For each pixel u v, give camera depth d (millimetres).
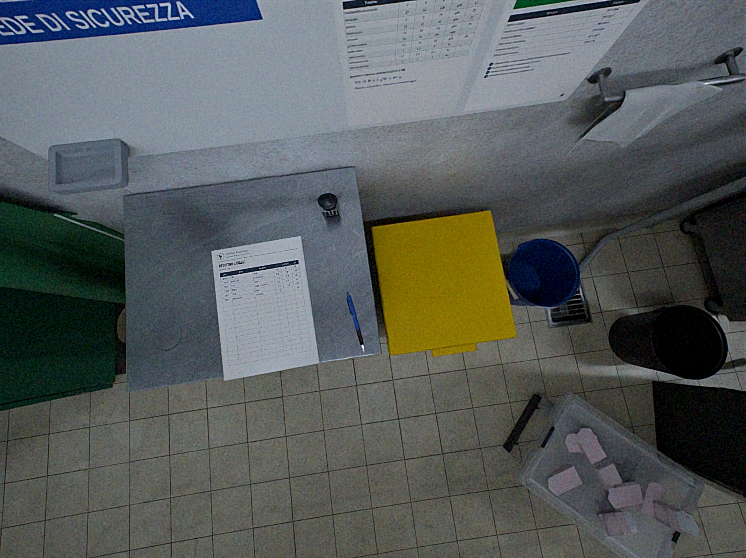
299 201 799
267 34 433
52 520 1523
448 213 1281
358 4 411
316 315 753
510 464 1553
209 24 410
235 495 1535
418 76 540
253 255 773
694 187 1420
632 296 1681
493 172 975
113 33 407
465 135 759
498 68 549
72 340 1359
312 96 550
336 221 790
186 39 426
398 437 1573
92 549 1503
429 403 1598
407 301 1037
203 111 550
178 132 592
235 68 477
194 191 803
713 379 1615
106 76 464
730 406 1267
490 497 1531
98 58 437
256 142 674
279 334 742
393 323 1026
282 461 1557
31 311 1219
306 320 747
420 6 425
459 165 900
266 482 1543
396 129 698
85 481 1548
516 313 1668
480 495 1532
